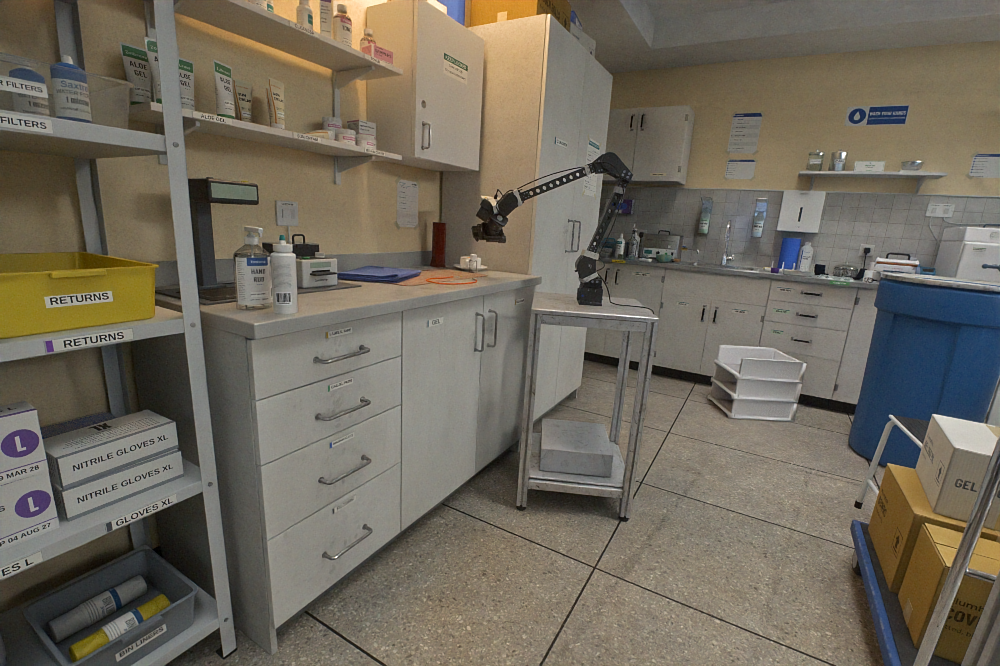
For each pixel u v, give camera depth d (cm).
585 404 306.1
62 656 91.5
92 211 114.3
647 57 360.6
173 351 116.2
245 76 144.3
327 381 118.3
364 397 130.5
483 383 189.0
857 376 305.4
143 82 114.6
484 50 210.3
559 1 218.6
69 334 80.3
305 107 164.1
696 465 233.7
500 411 206.7
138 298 91.3
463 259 218.2
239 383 103.2
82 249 116.8
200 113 114.4
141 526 136.8
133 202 124.6
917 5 267.1
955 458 121.0
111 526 90.7
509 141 212.3
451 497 194.8
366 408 132.4
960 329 211.3
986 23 263.1
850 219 337.8
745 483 219.0
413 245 226.8
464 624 133.4
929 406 223.7
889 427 192.2
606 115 269.4
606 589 149.6
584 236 271.7
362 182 192.6
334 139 164.8
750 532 182.6
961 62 293.5
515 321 204.3
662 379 367.4
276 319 100.6
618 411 217.6
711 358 349.8
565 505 193.9
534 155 207.5
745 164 365.6
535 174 209.1
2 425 77.5
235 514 115.3
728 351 318.8
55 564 122.5
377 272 178.2
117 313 88.7
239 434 107.2
